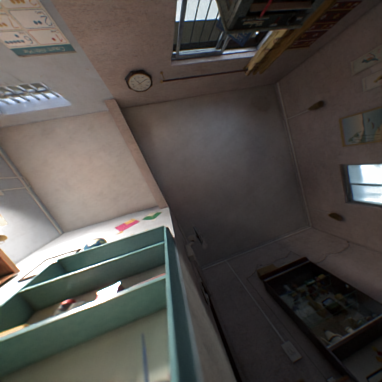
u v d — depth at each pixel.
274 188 2.631
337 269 1.900
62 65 1.046
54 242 1.644
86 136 1.846
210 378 0.390
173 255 0.743
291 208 2.796
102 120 1.857
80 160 1.873
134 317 0.499
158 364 0.373
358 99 1.542
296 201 2.796
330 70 1.641
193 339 0.417
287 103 2.251
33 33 0.801
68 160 1.844
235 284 2.049
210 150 2.245
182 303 0.498
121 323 0.492
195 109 2.096
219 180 2.360
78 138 1.830
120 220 1.881
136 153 1.762
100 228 1.745
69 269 0.885
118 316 0.485
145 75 1.329
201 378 0.338
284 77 2.124
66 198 1.907
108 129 1.889
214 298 1.920
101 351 0.434
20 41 0.825
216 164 2.304
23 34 0.794
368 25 1.288
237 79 1.870
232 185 2.428
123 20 0.851
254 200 2.575
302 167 2.500
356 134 1.667
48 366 0.429
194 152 2.193
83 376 0.386
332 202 2.289
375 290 1.564
